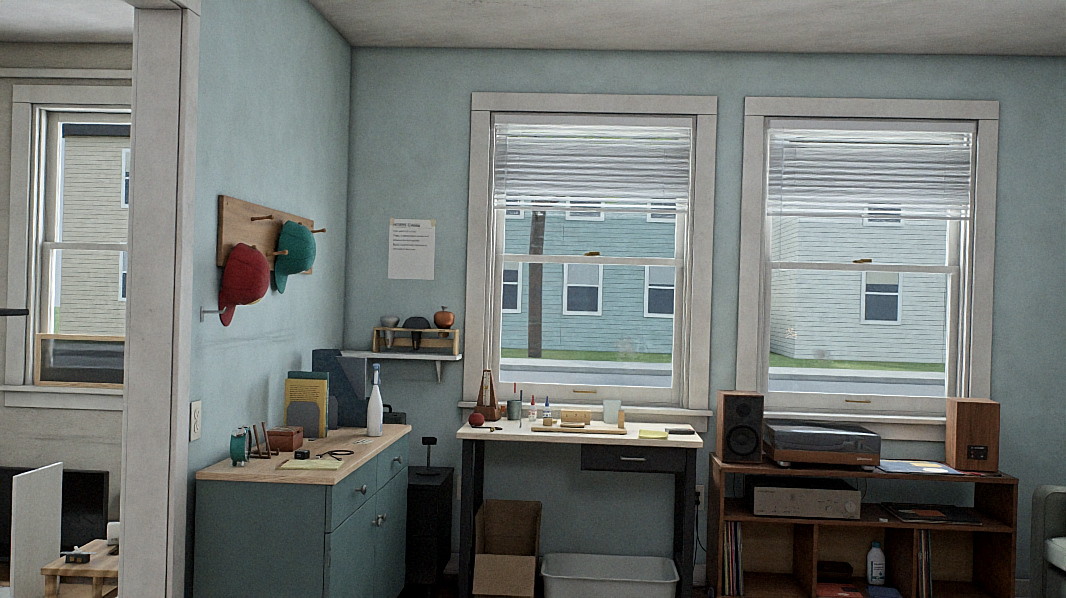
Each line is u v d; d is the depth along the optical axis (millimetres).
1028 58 4326
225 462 2949
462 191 4483
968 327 4345
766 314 4460
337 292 4387
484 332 4479
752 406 4057
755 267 4384
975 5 3631
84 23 4246
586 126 4446
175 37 2670
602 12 3858
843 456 3946
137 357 2678
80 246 4660
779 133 4375
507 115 4429
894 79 4362
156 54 2673
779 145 4371
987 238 4321
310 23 3859
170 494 2678
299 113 3752
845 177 4354
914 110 4337
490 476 4478
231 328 3111
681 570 4034
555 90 4456
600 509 4447
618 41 4283
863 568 4313
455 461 4488
